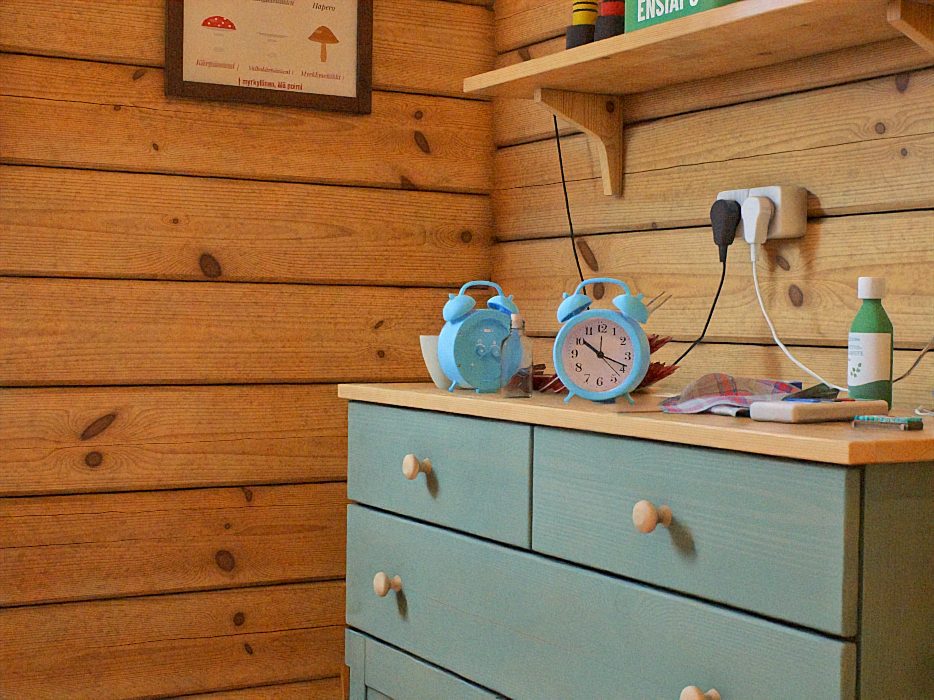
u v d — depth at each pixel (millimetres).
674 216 2078
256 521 2327
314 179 2364
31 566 2152
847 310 1778
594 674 1526
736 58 1856
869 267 1746
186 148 2252
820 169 1819
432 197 2470
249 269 2309
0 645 2133
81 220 2174
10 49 2121
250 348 2314
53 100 2148
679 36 1719
